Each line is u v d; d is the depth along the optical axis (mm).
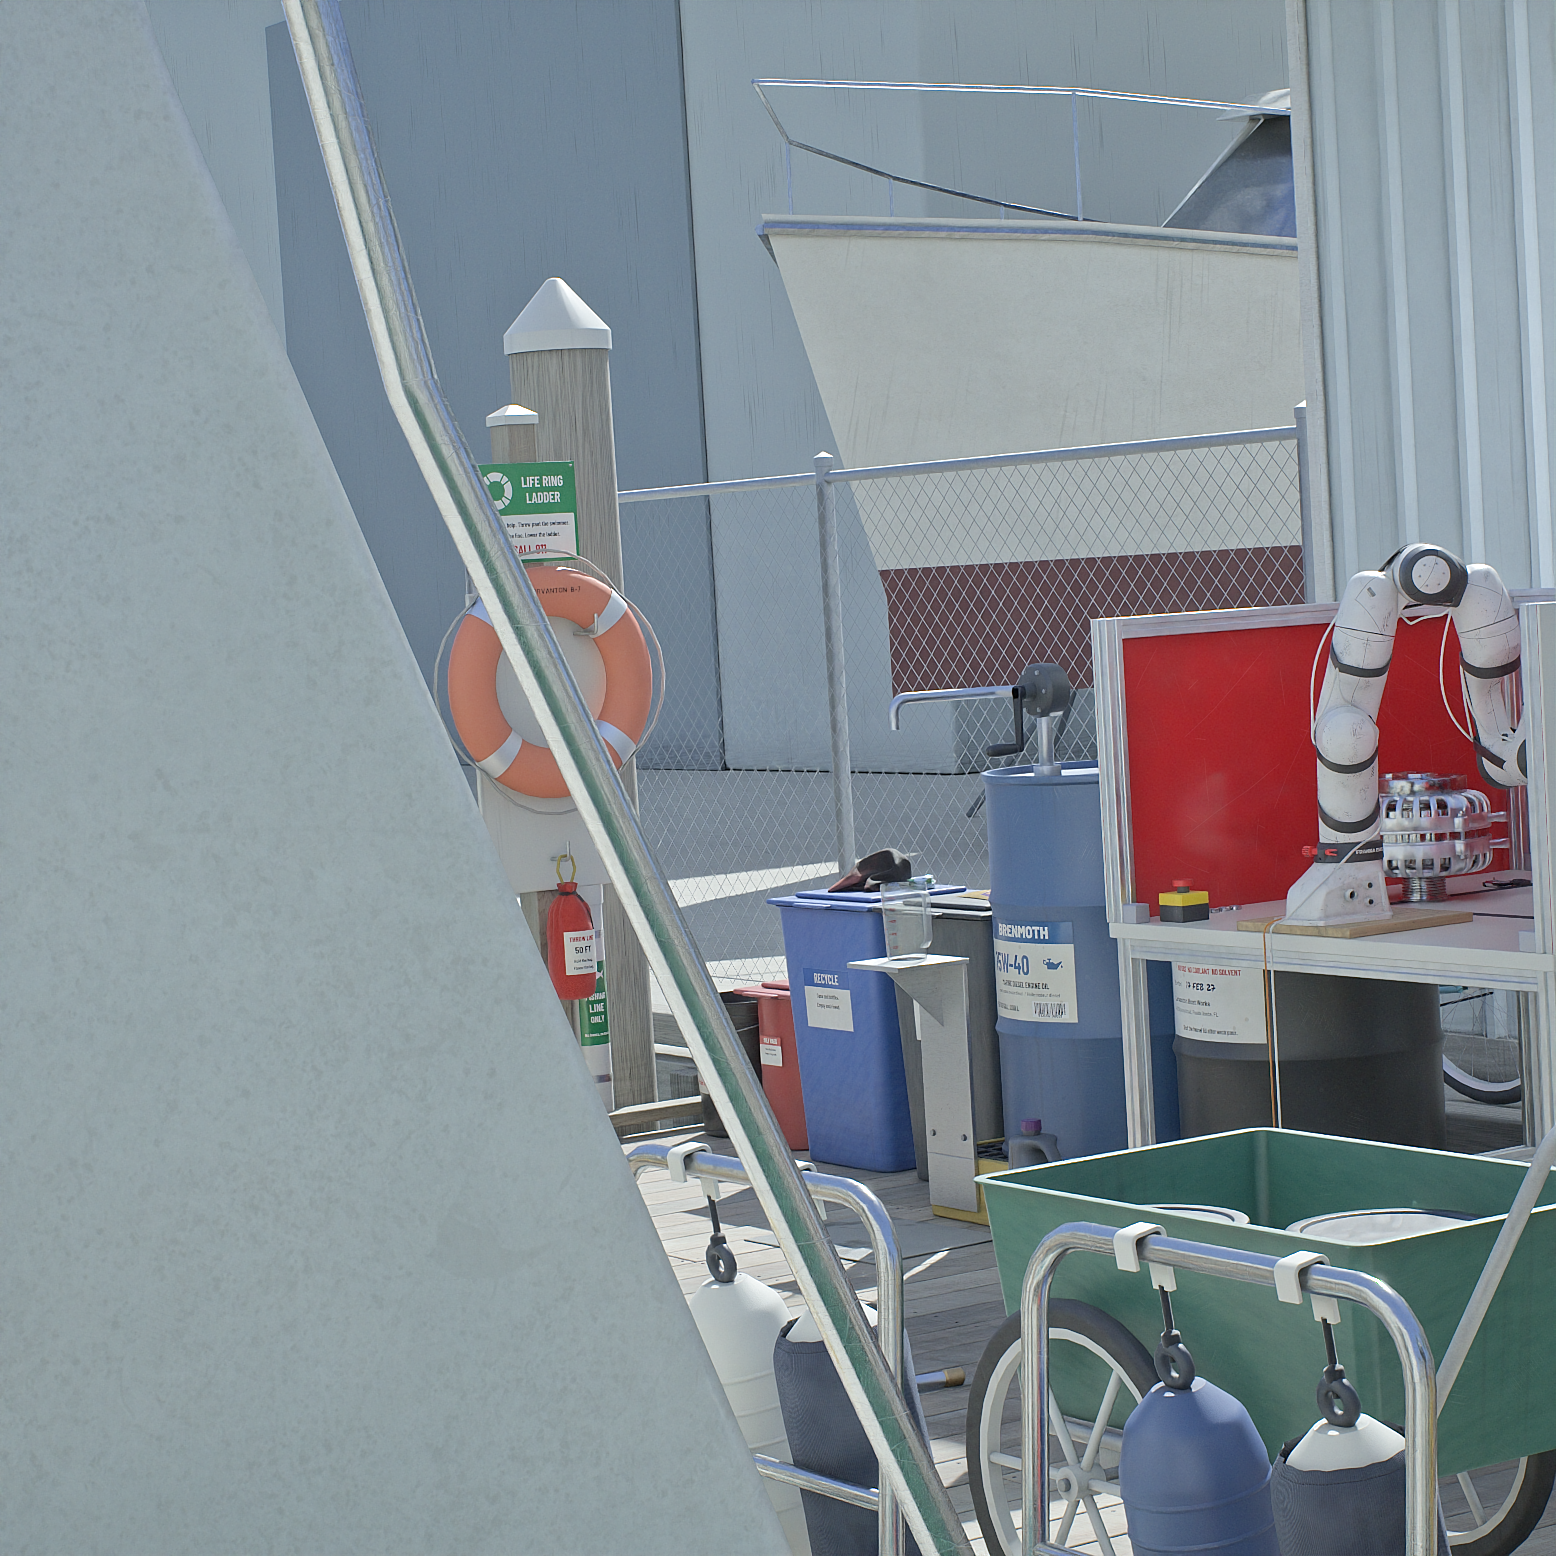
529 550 9526
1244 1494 3958
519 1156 1611
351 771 1562
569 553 9507
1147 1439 3973
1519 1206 4364
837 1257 1755
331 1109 1560
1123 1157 5397
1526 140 9685
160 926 1515
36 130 1480
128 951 1507
